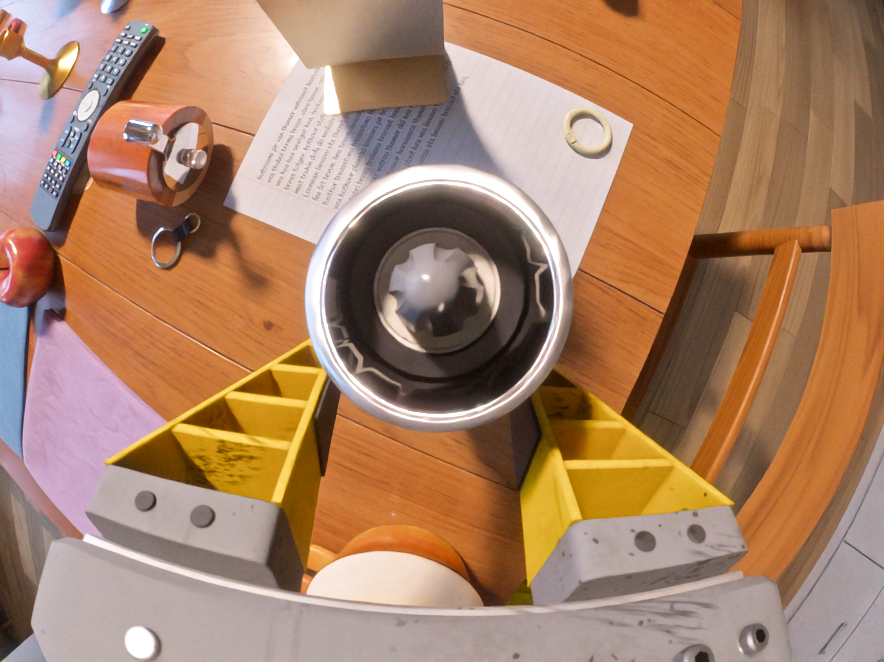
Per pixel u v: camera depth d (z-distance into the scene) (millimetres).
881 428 1008
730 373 1008
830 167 939
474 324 100
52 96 263
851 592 760
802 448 266
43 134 267
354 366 82
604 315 271
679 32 250
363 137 264
